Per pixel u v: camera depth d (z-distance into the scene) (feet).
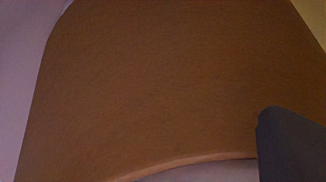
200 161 0.294
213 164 0.294
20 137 0.585
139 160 0.298
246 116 0.311
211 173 0.290
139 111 0.324
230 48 0.356
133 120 0.320
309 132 0.260
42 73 0.430
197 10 0.386
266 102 0.322
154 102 0.326
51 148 0.344
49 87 0.397
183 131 0.305
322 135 0.264
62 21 0.448
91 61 0.377
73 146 0.329
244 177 0.287
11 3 0.512
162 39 0.366
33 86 0.557
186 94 0.326
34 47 0.536
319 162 0.242
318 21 0.545
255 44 0.364
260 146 0.256
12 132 0.581
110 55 0.371
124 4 0.406
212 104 0.318
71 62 0.392
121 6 0.406
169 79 0.337
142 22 0.384
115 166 0.301
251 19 0.387
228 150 0.293
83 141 0.327
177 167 0.296
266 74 0.342
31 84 0.555
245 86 0.330
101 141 0.319
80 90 0.362
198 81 0.333
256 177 0.288
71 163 0.320
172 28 0.373
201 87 0.329
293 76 0.349
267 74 0.342
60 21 0.452
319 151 0.250
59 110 0.364
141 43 0.368
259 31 0.378
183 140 0.301
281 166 0.235
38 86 0.425
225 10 0.389
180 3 0.393
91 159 0.313
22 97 0.562
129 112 0.326
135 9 0.398
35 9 0.517
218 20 0.378
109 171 0.301
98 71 0.365
